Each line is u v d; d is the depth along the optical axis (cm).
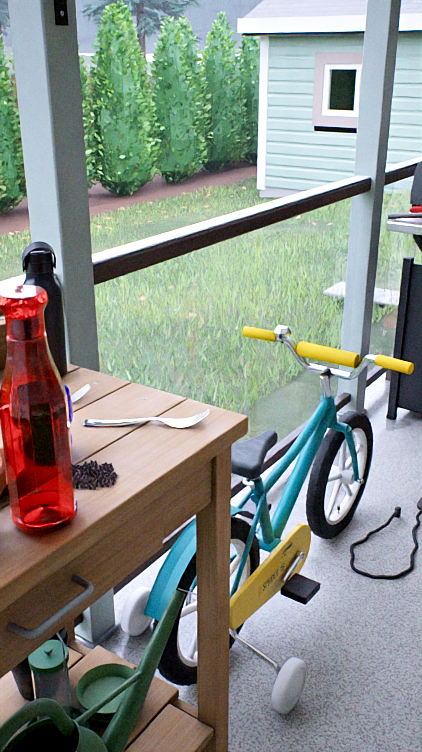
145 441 116.2
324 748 166.1
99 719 146.2
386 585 216.4
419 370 300.8
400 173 297.9
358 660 189.8
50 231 152.8
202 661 142.0
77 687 150.3
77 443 115.6
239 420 122.8
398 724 172.0
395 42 262.5
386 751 165.5
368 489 263.6
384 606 208.2
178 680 171.6
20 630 89.9
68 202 151.2
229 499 129.4
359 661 189.5
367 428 238.0
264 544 200.1
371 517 247.8
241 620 178.0
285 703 171.2
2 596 85.2
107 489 103.4
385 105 267.6
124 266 172.2
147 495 104.8
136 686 133.7
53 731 126.3
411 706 176.7
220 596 135.0
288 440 273.4
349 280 294.8
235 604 173.3
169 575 162.3
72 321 159.9
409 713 174.9
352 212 284.8
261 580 182.4
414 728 171.0
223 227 202.4
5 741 106.1
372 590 214.3
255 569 191.9
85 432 118.9
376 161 273.2
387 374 349.9
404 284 290.9
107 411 125.8
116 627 199.4
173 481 109.6
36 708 110.6
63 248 152.9
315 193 243.5
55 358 136.2
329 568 223.4
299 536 196.2
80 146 150.5
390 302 454.1
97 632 193.7
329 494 260.6
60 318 134.6
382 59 260.3
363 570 222.5
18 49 141.6
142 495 103.8
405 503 255.5
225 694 146.3
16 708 150.9
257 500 187.9
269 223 222.1
